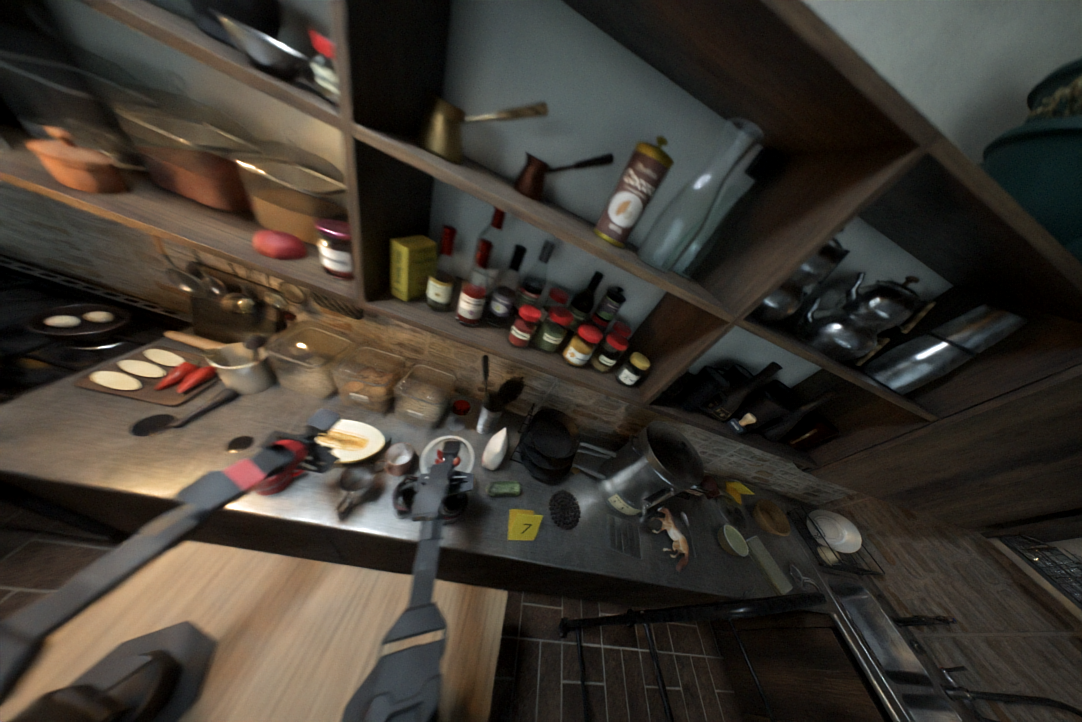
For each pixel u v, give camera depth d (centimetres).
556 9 47.2
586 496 111.0
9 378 69.5
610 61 51.0
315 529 81.0
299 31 50.7
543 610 142.9
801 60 32.1
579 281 81.3
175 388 78.6
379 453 90.0
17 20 48.4
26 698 43.6
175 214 52.1
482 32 49.5
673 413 75.2
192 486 39.7
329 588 65.8
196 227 51.9
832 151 46.0
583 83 53.1
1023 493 89.2
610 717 123.9
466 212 70.2
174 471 67.0
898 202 50.1
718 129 56.5
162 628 53.0
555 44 49.9
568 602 150.2
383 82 39.1
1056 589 94.0
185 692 48.9
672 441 99.3
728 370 92.9
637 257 56.6
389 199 51.0
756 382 75.5
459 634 69.2
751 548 122.9
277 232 54.9
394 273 58.1
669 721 77.3
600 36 49.0
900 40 48.6
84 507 79.3
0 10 46.8
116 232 80.5
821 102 36.7
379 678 35.7
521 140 59.6
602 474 116.2
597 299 85.0
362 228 46.5
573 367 71.2
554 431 108.3
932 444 74.0
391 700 34.5
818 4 46.5
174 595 56.2
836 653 116.2
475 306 60.8
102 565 32.9
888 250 70.4
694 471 92.3
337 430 83.7
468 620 71.9
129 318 86.1
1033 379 59.7
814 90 35.4
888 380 70.9
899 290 59.3
